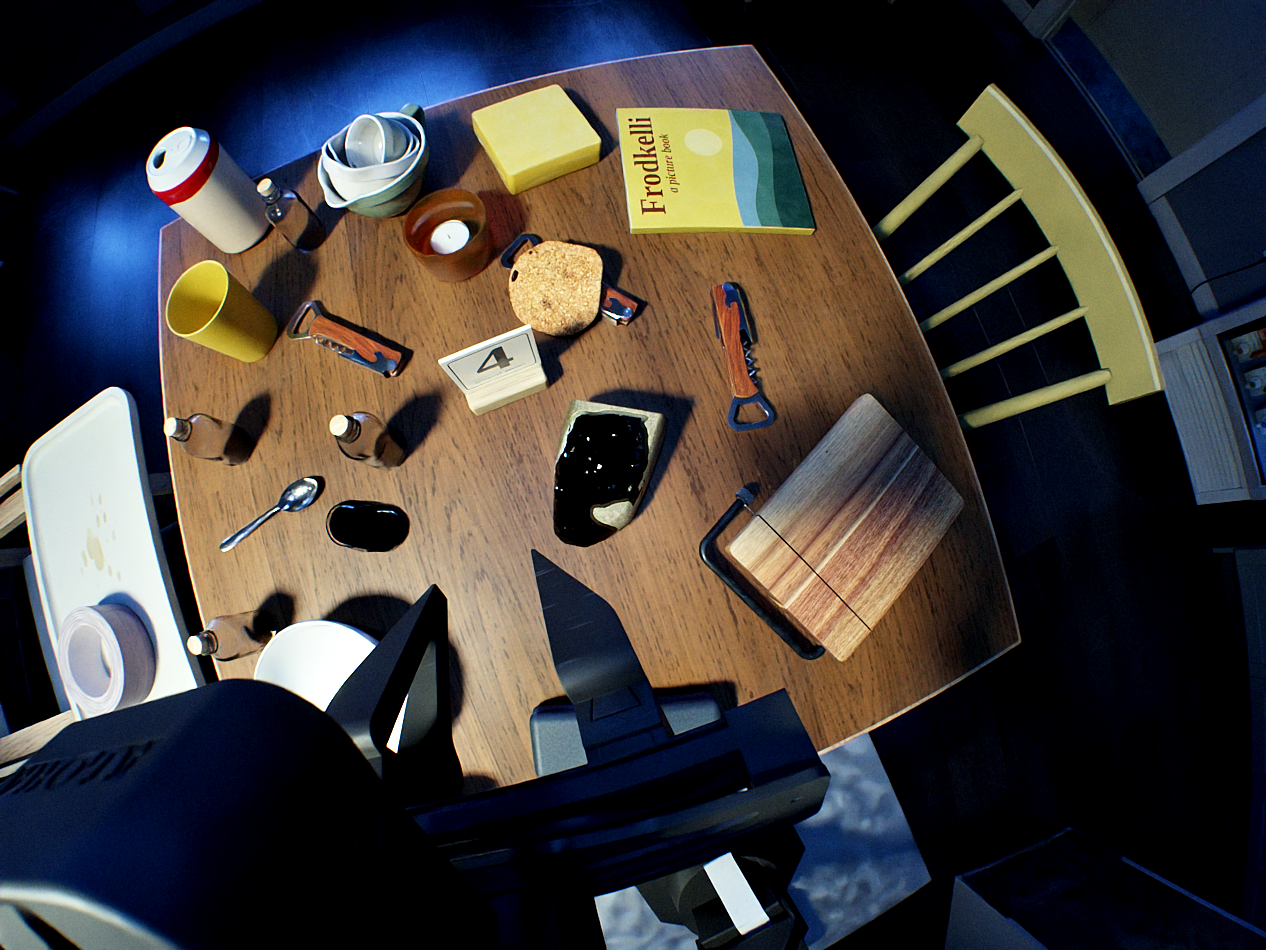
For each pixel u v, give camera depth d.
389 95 1.314
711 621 0.441
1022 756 1.156
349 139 0.396
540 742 0.386
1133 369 0.412
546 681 0.428
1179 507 1.285
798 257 0.489
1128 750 1.169
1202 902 0.601
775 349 0.474
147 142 1.269
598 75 0.510
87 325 1.176
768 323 0.477
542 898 0.056
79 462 0.433
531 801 0.104
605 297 0.456
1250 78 0.829
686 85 0.513
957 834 1.120
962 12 1.537
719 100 0.512
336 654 0.408
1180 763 1.169
